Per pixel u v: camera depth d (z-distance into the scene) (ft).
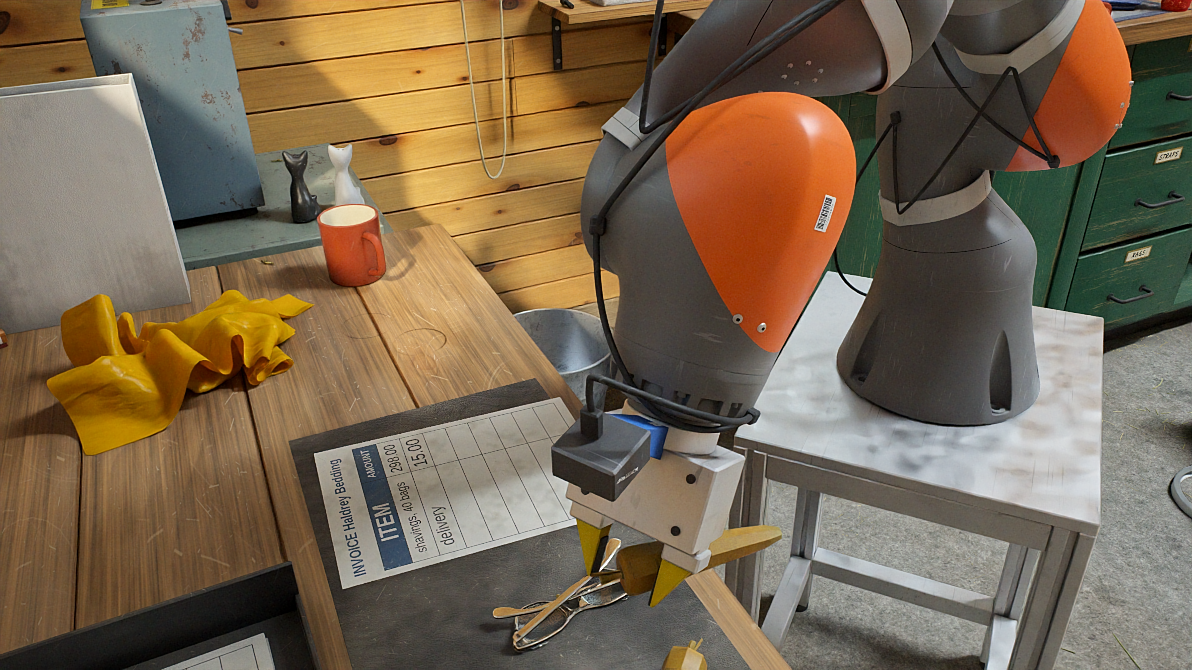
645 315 1.855
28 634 2.536
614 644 2.451
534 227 7.380
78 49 5.578
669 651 2.427
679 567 1.994
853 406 3.711
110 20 4.379
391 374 3.616
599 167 1.918
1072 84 2.892
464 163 6.907
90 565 2.757
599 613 2.544
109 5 4.544
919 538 6.295
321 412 3.406
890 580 5.355
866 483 3.421
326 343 3.833
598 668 2.386
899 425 3.595
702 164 1.744
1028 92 2.918
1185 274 8.708
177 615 2.404
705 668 2.300
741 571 3.918
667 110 2.026
